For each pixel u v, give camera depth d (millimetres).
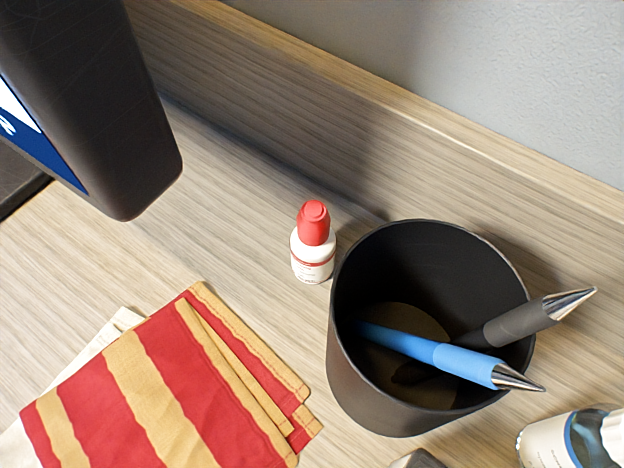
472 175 233
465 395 233
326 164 306
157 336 263
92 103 130
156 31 310
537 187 213
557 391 259
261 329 275
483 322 226
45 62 112
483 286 215
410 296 271
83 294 286
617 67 174
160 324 267
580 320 267
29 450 232
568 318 272
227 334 271
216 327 273
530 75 197
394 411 176
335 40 248
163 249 302
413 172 258
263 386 256
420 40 216
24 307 281
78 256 299
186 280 291
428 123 228
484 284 213
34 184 319
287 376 260
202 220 314
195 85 333
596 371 265
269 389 256
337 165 299
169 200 322
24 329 274
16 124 145
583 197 206
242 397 249
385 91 239
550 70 190
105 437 229
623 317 243
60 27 111
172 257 299
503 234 252
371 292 265
